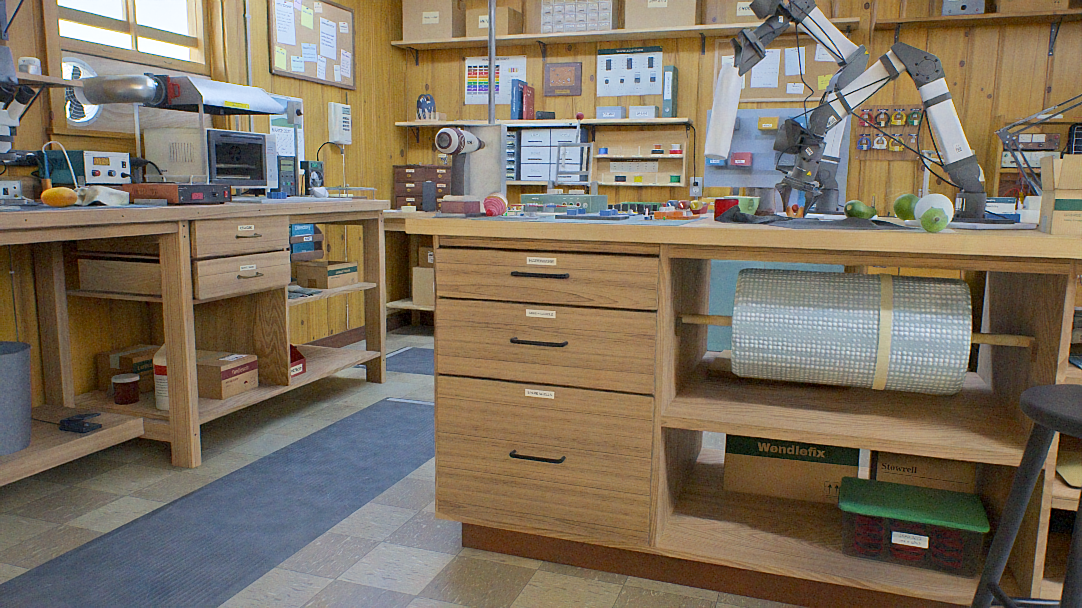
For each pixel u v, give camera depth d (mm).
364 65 4874
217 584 1976
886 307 1777
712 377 2284
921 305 1760
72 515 2376
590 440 1949
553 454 1987
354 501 2497
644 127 4893
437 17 4990
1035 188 3562
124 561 2088
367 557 2136
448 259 2007
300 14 4239
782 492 2270
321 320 4618
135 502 2477
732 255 1794
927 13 4306
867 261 1702
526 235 1896
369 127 4971
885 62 1918
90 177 2808
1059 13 3935
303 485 2622
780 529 2064
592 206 2449
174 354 2728
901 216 2166
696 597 1951
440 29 4995
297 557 2131
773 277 1903
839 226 1830
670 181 4801
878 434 1779
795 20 2252
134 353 3142
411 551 2174
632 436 1912
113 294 2840
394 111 5245
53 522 2327
